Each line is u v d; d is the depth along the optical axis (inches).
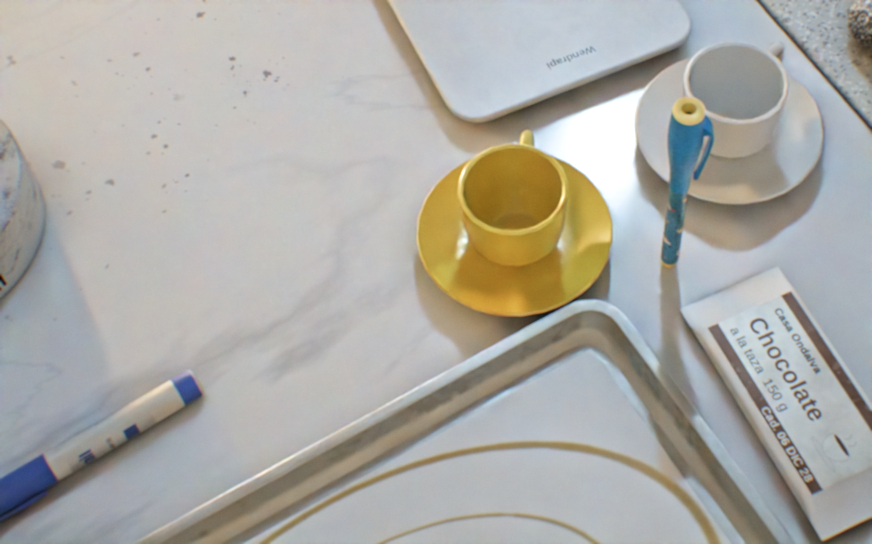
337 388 30.60
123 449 29.93
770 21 36.18
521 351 30.38
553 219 30.10
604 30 35.23
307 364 30.95
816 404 29.39
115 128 34.79
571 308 30.58
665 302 31.59
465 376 29.84
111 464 29.74
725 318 30.66
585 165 33.78
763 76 33.03
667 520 28.58
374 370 30.83
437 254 31.87
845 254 32.18
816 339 30.25
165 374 30.91
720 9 36.45
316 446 28.91
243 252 32.64
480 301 31.07
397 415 29.43
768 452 29.28
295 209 33.28
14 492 28.81
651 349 30.94
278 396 30.53
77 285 32.26
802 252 32.24
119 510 29.16
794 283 31.78
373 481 29.23
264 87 35.40
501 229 32.30
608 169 33.69
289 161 34.08
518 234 29.91
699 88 33.48
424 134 34.43
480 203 32.11
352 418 30.19
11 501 28.81
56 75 35.80
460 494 29.01
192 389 30.10
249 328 31.50
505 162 31.59
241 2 37.04
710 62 33.00
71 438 29.53
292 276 32.24
